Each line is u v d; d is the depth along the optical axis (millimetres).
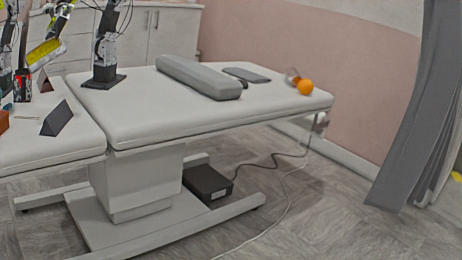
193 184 1605
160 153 1246
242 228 1503
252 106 1223
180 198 1525
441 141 1413
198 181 1635
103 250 1102
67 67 2100
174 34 2651
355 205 1819
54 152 727
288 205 1736
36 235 1110
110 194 1149
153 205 1361
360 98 2110
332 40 2186
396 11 1773
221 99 1202
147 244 1204
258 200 1627
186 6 2585
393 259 1383
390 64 1896
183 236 1337
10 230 1041
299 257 1366
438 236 1562
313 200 1815
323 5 2177
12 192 1295
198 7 2670
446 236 1557
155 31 2514
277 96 1394
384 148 2030
